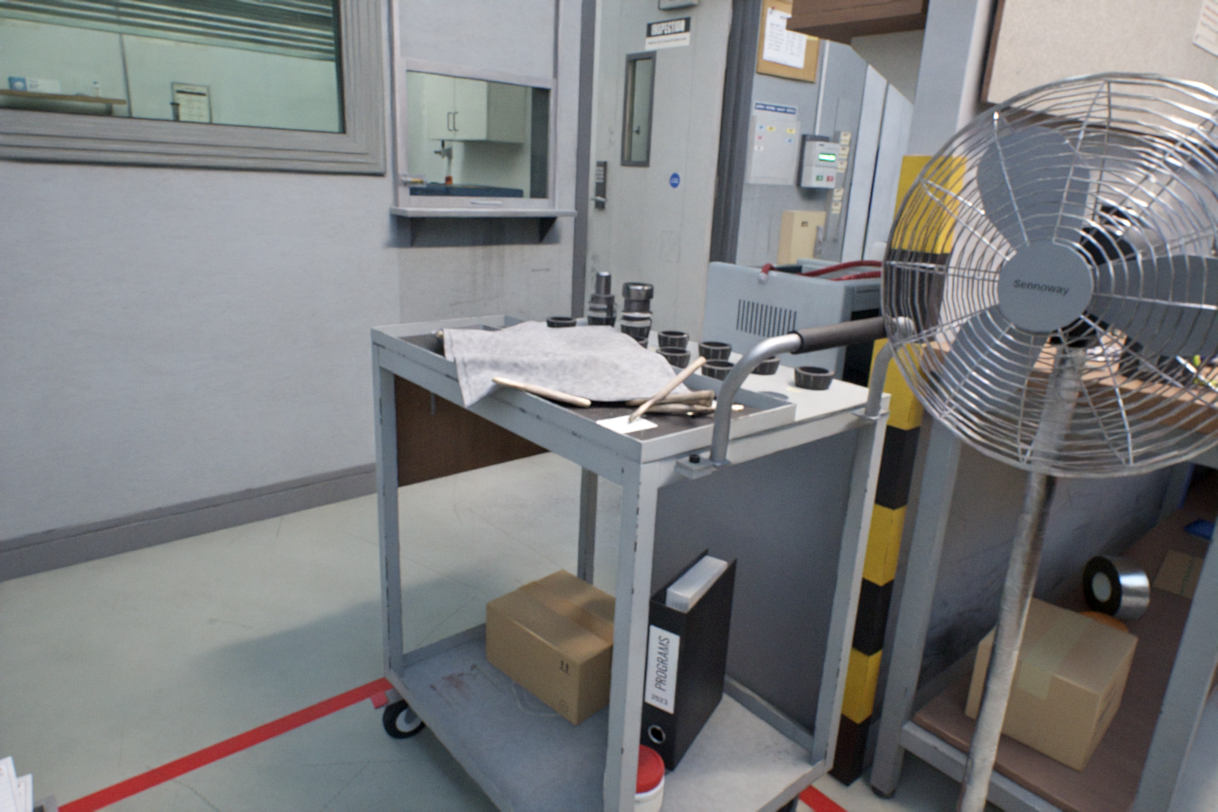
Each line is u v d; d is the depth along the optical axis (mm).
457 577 2246
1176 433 1064
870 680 1485
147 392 2237
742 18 3425
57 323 2059
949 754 1404
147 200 2121
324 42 2451
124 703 1677
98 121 2011
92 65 5015
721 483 1787
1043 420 820
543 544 2467
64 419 2123
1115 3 1384
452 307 2810
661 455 891
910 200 1262
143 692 1713
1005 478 1684
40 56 4841
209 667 1805
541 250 3000
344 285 2532
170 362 2257
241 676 1779
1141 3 1456
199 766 1515
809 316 1596
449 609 2083
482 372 1108
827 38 1506
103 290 2107
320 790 1471
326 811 1425
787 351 872
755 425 995
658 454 887
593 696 1488
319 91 5936
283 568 2249
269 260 2363
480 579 2241
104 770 1496
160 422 2279
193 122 2166
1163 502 2555
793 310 1626
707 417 1040
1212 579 1054
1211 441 737
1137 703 1544
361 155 2452
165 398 2272
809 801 1502
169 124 2124
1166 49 1595
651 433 965
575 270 3123
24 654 1821
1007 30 1166
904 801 1515
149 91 5244
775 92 3636
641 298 1483
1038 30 1228
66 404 2118
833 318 1551
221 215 2247
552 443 1001
